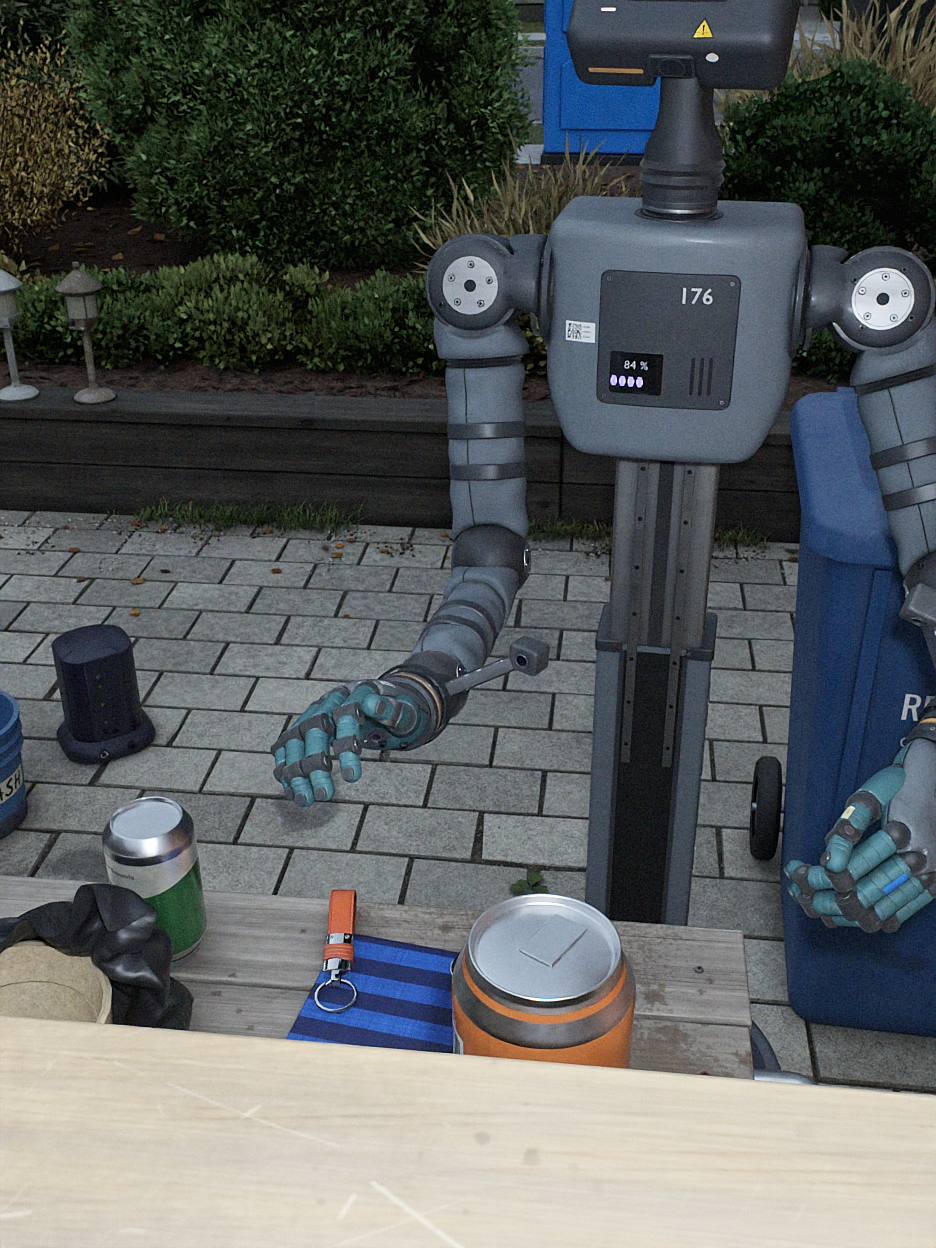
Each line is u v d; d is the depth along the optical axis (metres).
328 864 2.497
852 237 4.464
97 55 5.409
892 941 2.005
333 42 4.984
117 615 3.416
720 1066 0.885
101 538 3.849
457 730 2.914
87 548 3.788
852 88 4.486
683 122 1.112
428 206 5.551
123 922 0.787
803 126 4.424
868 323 1.133
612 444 1.230
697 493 1.417
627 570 1.478
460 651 1.085
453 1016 0.466
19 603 3.481
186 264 5.812
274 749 0.889
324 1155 0.381
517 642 1.005
